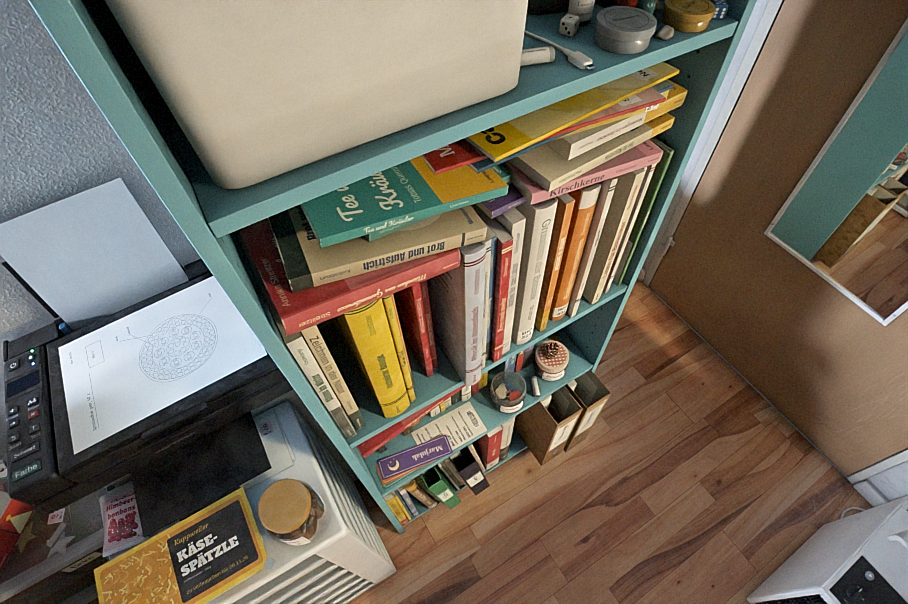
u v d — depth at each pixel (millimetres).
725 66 538
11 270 708
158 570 675
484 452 1237
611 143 564
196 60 269
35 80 590
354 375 788
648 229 765
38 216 686
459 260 517
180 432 717
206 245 343
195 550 691
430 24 327
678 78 592
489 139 449
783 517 1288
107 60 240
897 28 808
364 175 378
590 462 1401
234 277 377
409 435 1047
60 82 607
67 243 727
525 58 435
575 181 548
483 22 348
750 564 1224
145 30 247
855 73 900
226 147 318
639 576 1221
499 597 1205
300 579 865
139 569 676
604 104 486
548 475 1383
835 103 956
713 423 1457
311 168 365
